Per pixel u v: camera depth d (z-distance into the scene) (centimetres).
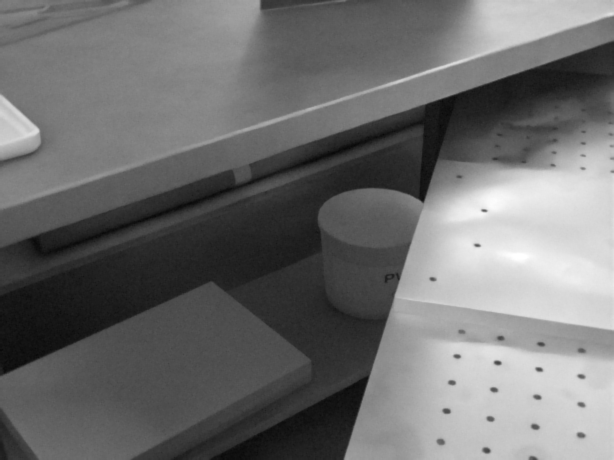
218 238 209.6
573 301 56.3
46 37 77.7
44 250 159.4
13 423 124.0
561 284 57.9
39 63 72.4
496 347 54.4
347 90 66.8
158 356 136.1
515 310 55.5
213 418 125.7
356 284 146.4
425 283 58.1
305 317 151.2
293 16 81.9
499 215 65.5
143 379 131.6
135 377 132.0
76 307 186.9
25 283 156.2
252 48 74.8
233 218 217.4
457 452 47.0
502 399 50.4
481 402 50.3
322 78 68.9
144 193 58.4
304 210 220.3
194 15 82.5
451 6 83.9
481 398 50.5
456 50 73.8
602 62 158.3
